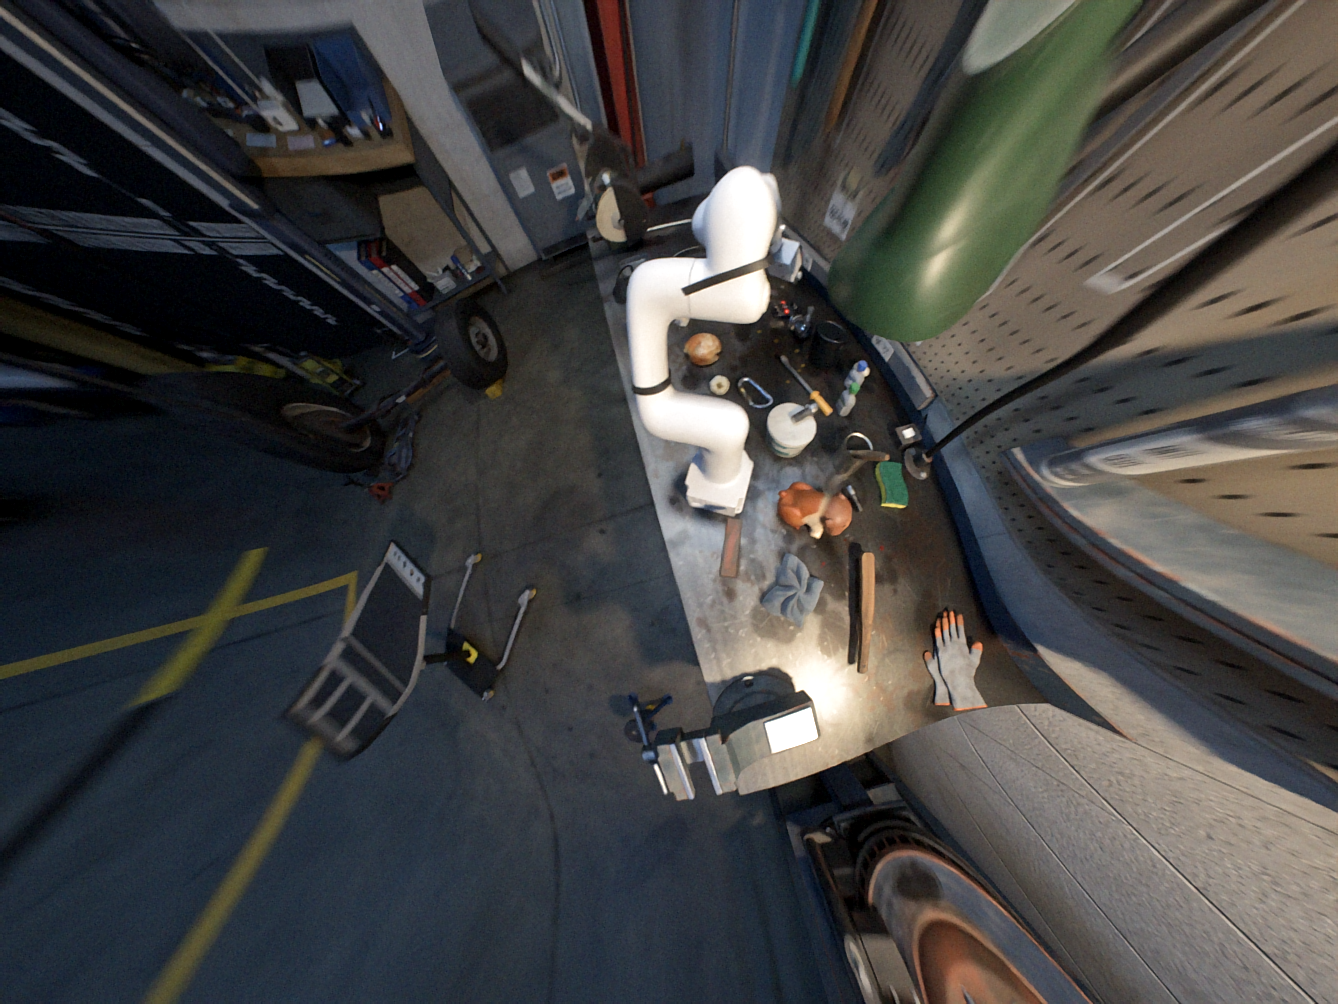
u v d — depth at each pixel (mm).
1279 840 403
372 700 857
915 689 509
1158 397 308
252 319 2505
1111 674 413
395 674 870
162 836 1582
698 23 1000
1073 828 562
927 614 547
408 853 1340
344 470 1882
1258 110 283
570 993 1119
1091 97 146
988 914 461
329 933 1328
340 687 873
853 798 679
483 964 1189
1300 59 278
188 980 1394
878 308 202
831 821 890
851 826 581
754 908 1070
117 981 1446
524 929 1184
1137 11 311
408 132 1680
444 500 1889
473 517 1808
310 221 1786
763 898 1072
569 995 1119
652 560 1581
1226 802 411
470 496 1853
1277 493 295
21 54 1841
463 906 1245
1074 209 327
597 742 1381
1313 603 289
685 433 439
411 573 984
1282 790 380
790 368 716
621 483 1707
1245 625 282
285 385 1701
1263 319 282
